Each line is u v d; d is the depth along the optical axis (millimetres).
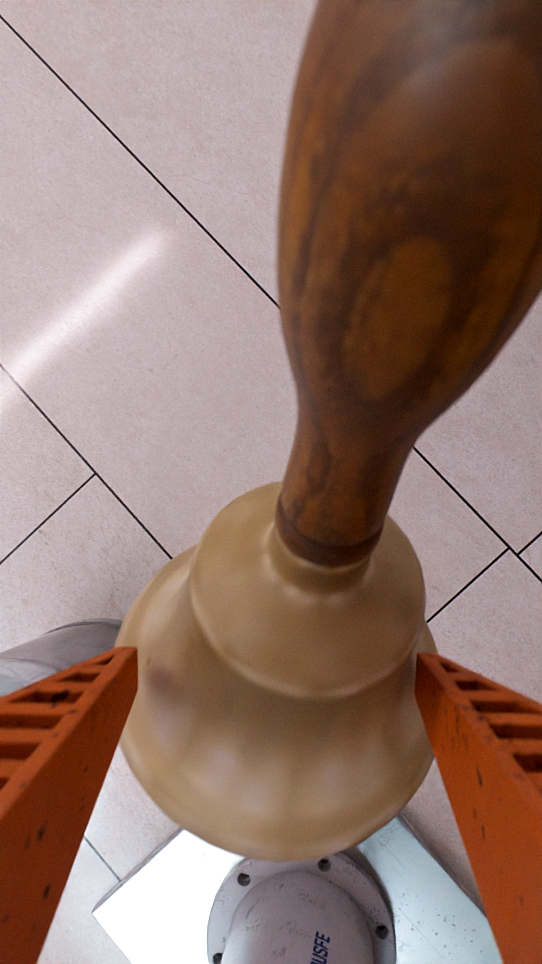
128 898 440
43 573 470
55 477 473
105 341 474
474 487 444
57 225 482
